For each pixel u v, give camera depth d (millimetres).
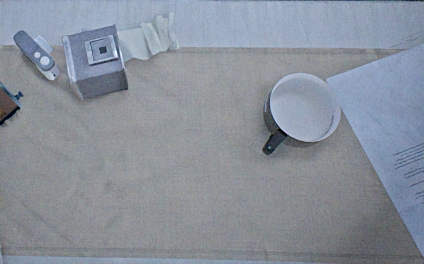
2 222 620
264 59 718
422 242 597
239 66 713
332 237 603
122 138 667
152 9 763
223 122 675
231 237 606
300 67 710
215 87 699
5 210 627
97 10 764
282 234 606
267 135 665
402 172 636
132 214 621
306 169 642
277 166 645
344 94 689
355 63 711
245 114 679
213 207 622
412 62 709
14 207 628
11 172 649
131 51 717
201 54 724
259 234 607
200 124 674
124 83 671
